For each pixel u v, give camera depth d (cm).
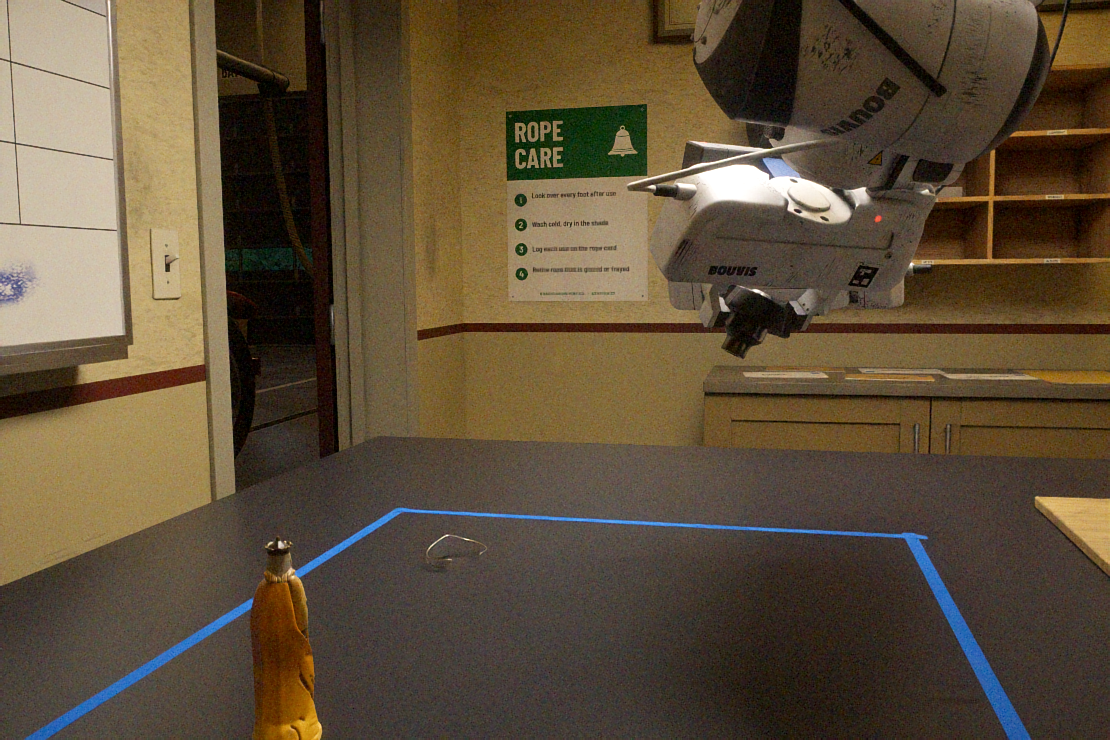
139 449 149.6
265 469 581.5
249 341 1646.0
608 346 295.7
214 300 167.3
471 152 299.5
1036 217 262.6
